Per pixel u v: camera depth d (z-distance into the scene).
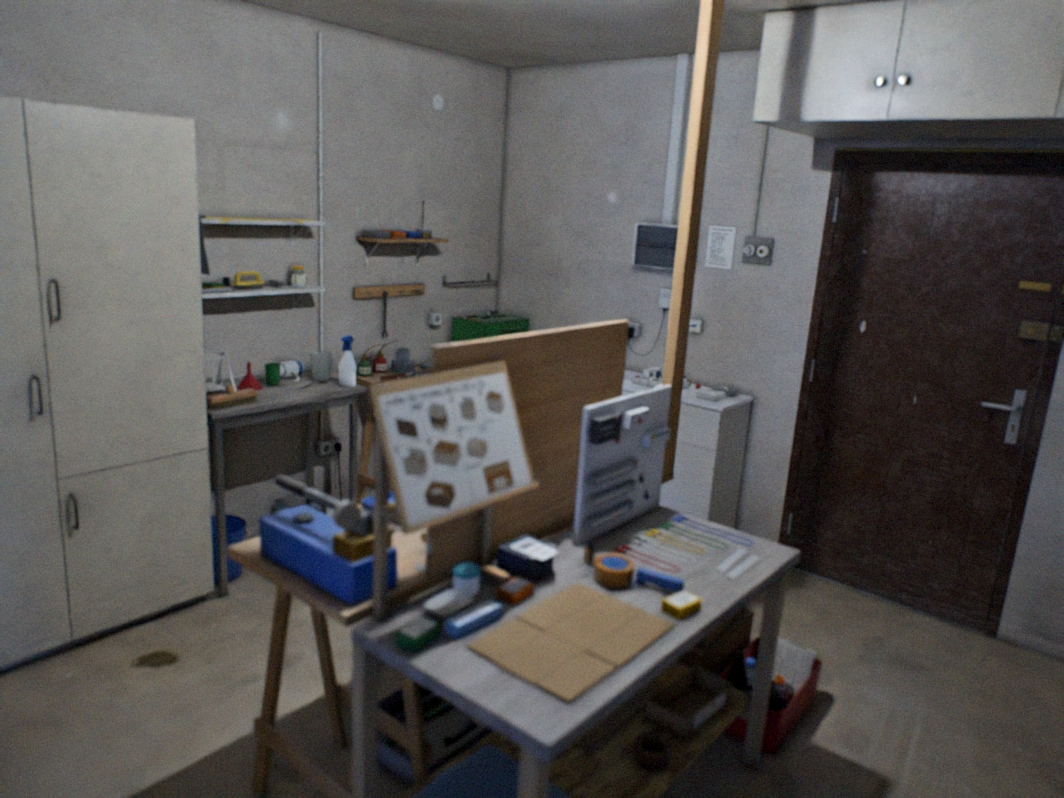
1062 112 2.551
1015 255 3.283
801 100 3.068
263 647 3.139
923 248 3.501
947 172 3.399
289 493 4.192
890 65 2.850
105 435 2.940
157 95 3.280
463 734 2.658
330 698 2.530
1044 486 3.340
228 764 2.498
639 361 4.533
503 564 2.172
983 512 3.509
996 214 3.304
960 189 3.378
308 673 2.989
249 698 2.824
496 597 2.043
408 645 1.789
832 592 3.888
